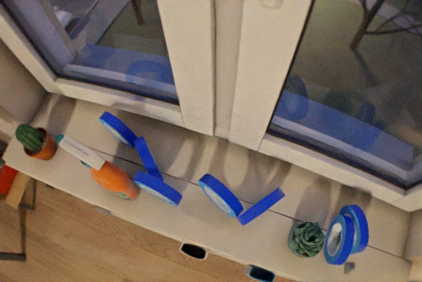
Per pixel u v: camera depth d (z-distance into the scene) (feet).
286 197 2.309
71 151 1.554
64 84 2.260
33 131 2.155
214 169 2.397
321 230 2.020
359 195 2.273
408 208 2.006
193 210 2.329
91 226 5.294
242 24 1.036
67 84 2.256
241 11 1.040
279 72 1.254
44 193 5.508
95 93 2.249
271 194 1.933
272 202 1.916
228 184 2.361
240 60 1.280
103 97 2.281
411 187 1.779
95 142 2.520
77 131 2.562
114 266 5.098
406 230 2.165
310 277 2.148
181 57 1.420
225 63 1.453
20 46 1.726
